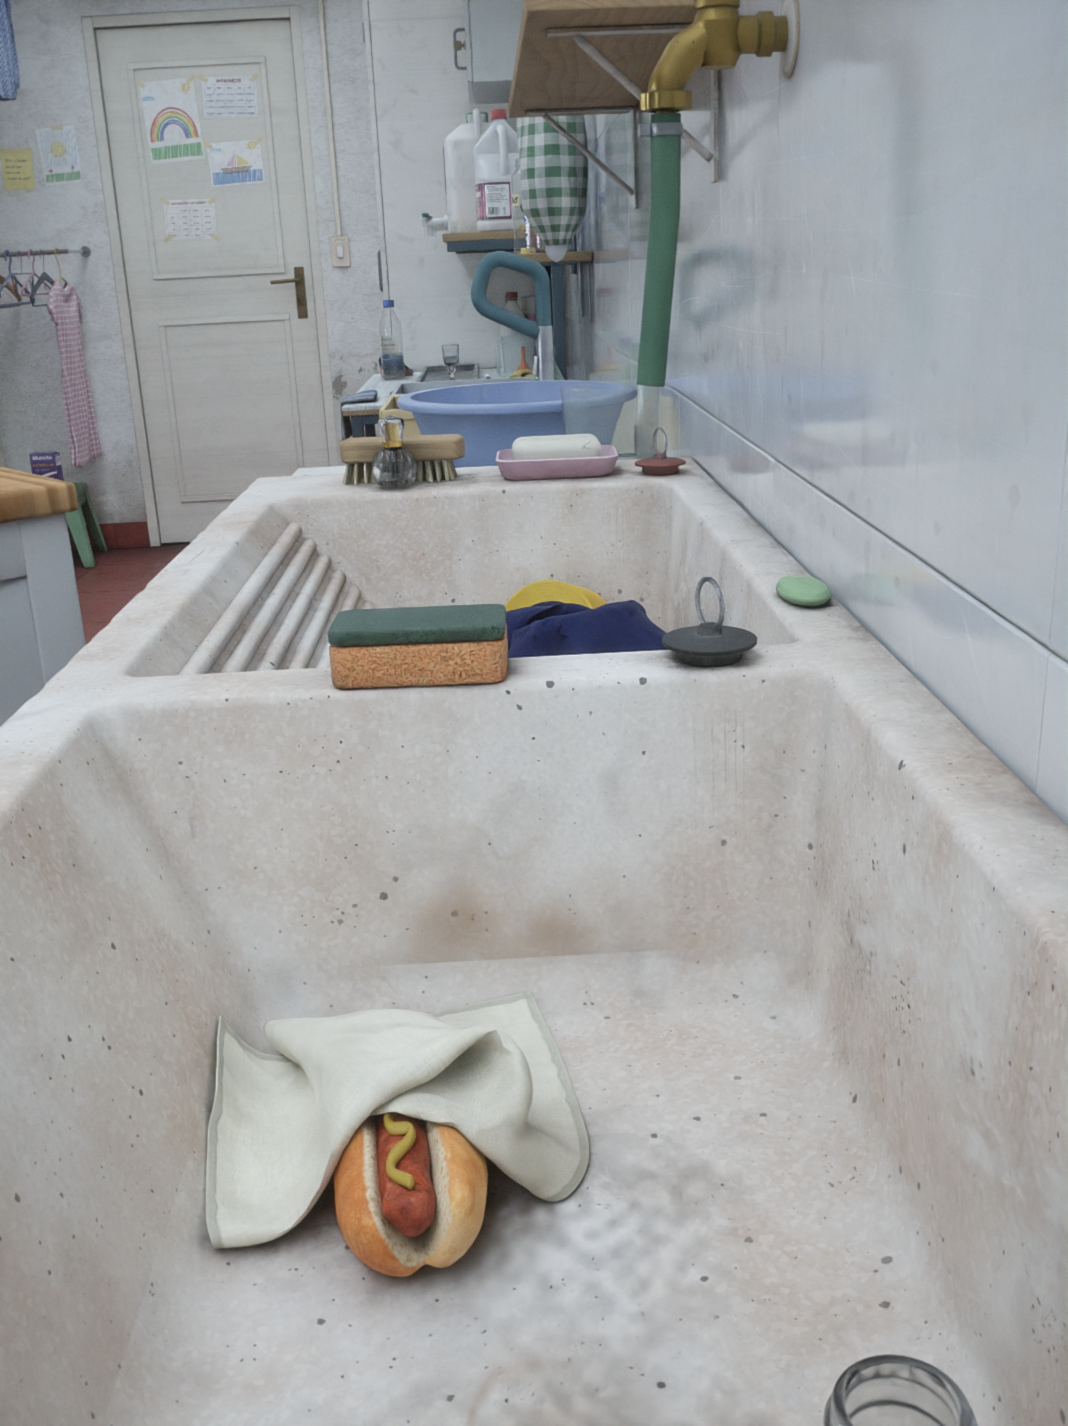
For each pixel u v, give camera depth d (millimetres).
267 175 5035
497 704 699
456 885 724
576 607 1076
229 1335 512
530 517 1289
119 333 5186
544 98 1608
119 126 4953
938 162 603
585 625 962
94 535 5392
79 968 561
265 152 5007
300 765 703
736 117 1071
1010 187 522
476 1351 500
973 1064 478
